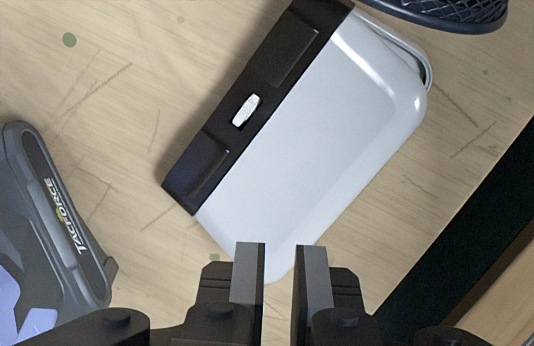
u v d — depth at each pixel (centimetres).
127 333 16.0
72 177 41.1
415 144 35.2
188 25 35.5
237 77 36.1
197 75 36.6
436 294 58.5
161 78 37.1
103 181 40.7
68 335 16.0
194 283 42.3
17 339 35.6
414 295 62.1
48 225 38.9
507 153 57.5
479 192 59.3
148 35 36.3
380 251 38.4
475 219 57.9
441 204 36.3
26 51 38.3
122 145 39.4
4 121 40.6
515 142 57.0
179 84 37.0
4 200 39.2
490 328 52.8
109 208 41.4
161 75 37.1
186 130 38.1
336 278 19.3
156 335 17.0
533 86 32.4
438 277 59.5
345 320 15.9
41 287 38.1
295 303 18.9
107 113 38.8
